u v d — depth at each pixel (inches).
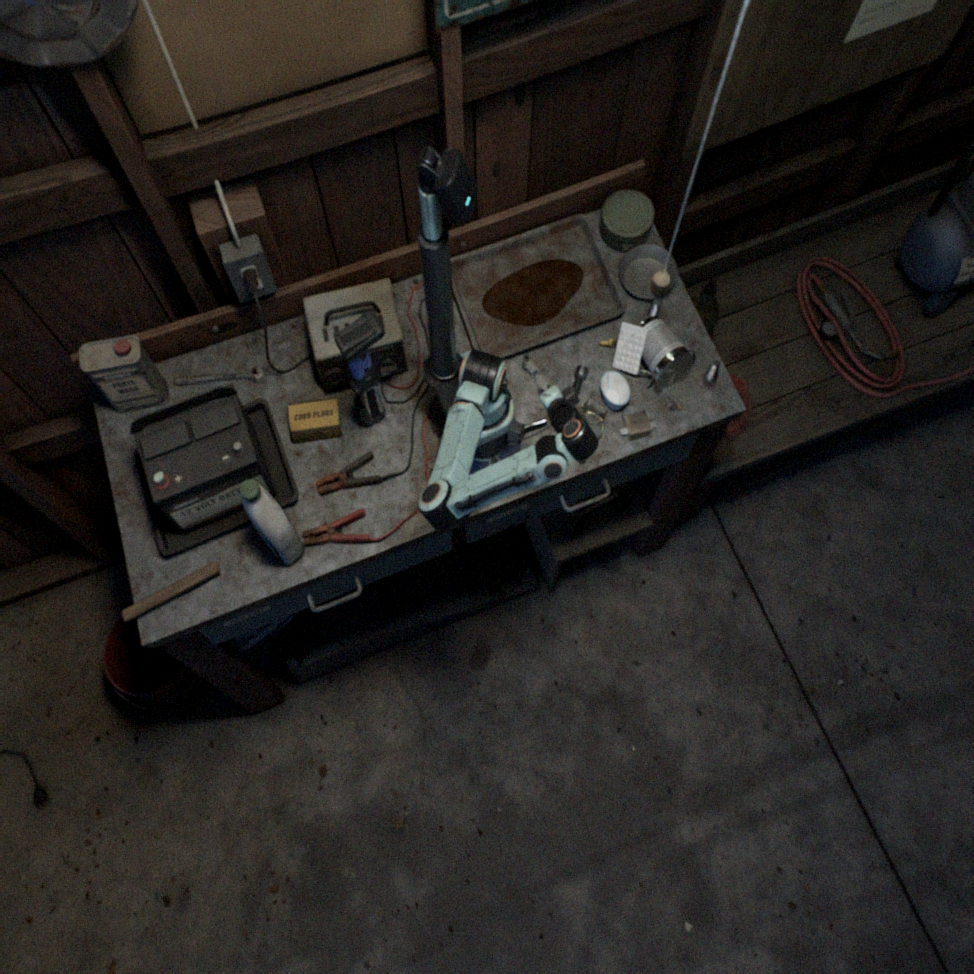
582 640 103.29
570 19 67.07
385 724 100.19
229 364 77.18
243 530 71.37
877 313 99.12
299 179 71.58
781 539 107.48
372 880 94.43
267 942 92.70
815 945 91.76
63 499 95.29
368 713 100.72
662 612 104.37
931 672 101.44
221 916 93.70
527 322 77.95
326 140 66.95
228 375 76.10
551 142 79.12
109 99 56.21
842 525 108.00
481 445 68.82
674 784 97.30
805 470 110.77
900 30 79.27
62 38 51.01
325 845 95.79
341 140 67.47
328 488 71.64
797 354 97.94
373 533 71.01
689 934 92.13
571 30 67.37
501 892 93.73
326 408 73.15
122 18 51.69
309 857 95.42
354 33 62.31
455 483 56.96
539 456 51.88
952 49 91.80
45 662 103.98
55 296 73.10
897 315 99.38
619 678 101.59
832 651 102.40
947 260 91.25
